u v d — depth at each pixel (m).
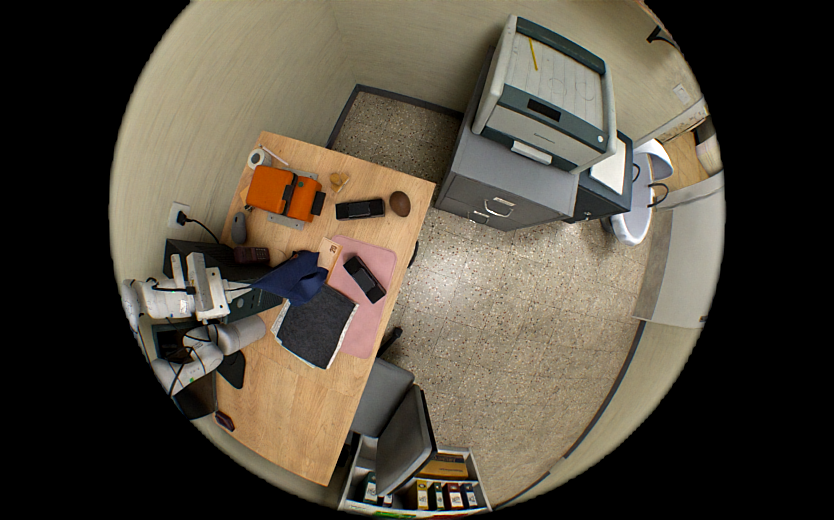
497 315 1.398
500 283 1.428
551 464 1.134
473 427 1.267
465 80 1.193
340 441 0.609
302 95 1.025
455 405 1.299
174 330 0.361
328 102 1.290
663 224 1.345
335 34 1.029
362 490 0.641
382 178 0.752
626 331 1.362
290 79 0.887
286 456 0.569
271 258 0.710
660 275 1.213
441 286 1.423
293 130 1.073
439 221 1.480
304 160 0.759
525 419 1.268
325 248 0.712
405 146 1.548
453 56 1.045
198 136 0.541
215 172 0.673
